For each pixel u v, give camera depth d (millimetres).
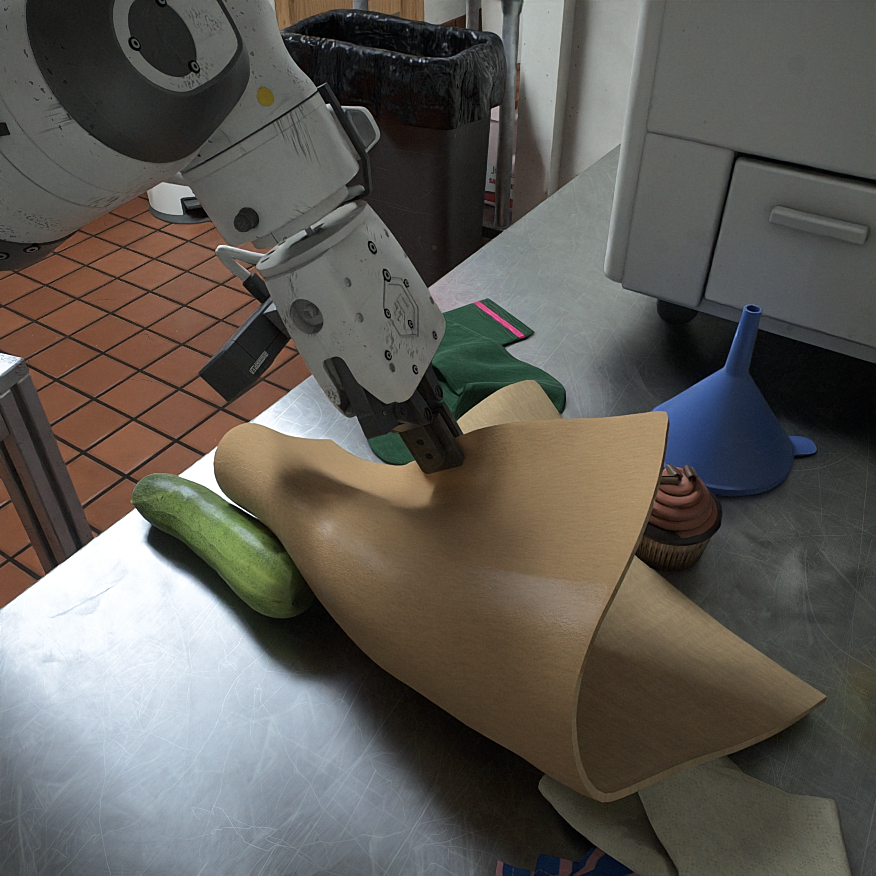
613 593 387
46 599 543
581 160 2092
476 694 391
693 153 653
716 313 723
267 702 484
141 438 2028
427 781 446
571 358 751
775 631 520
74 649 513
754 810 412
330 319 457
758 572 557
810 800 424
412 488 576
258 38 414
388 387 473
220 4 376
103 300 2532
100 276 2646
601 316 805
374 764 454
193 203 2899
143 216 2981
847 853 416
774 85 595
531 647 379
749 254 672
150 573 559
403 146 1968
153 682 494
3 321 2443
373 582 439
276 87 421
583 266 882
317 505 483
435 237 2078
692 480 537
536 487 491
